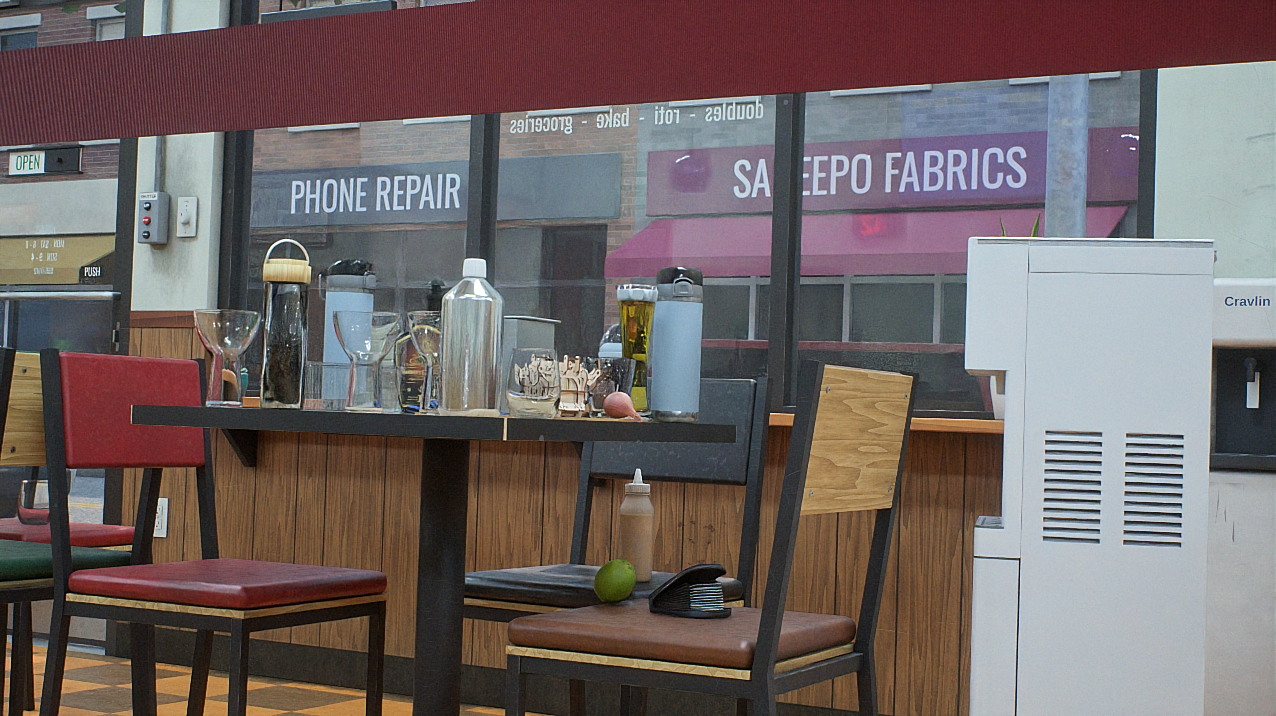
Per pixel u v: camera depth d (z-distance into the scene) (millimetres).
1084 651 2578
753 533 3322
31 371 3120
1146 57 611
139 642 3397
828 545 4151
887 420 2597
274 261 2646
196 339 5167
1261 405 3443
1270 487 3315
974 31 642
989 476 3966
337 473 4885
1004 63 636
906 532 4057
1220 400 3481
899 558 4062
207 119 826
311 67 796
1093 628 2576
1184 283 2569
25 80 888
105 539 3993
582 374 2684
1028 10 632
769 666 2348
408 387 2961
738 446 3358
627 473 3479
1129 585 2568
